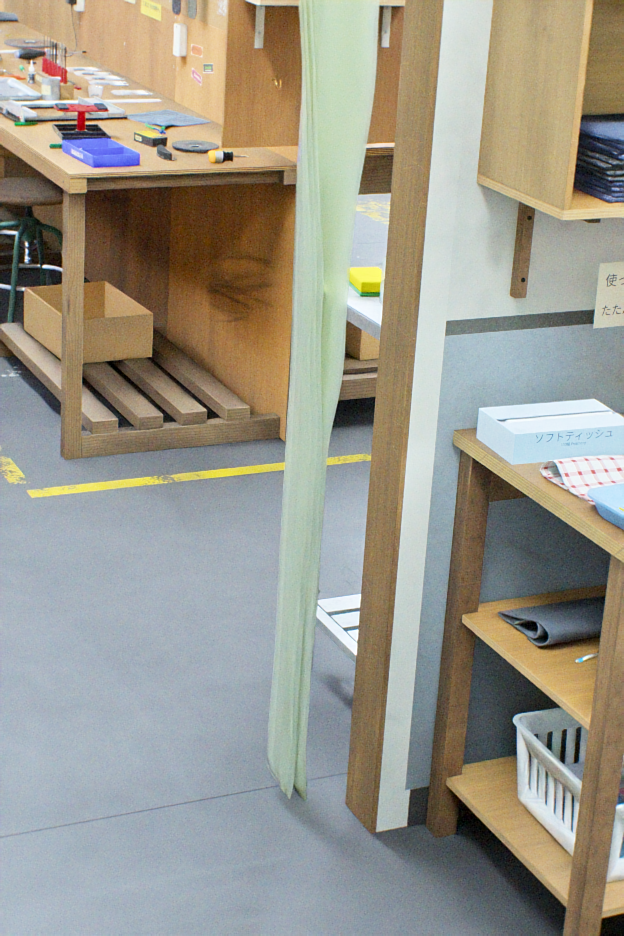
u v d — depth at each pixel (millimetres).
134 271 6037
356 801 3279
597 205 2697
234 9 4548
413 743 3211
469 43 2783
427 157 2819
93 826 3212
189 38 5404
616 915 3052
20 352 5389
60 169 4607
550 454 2897
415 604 3108
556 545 3190
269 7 4584
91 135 4960
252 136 4685
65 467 4793
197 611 4037
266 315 5095
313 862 3147
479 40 2788
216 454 4945
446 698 3150
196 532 4445
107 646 3856
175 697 3666
